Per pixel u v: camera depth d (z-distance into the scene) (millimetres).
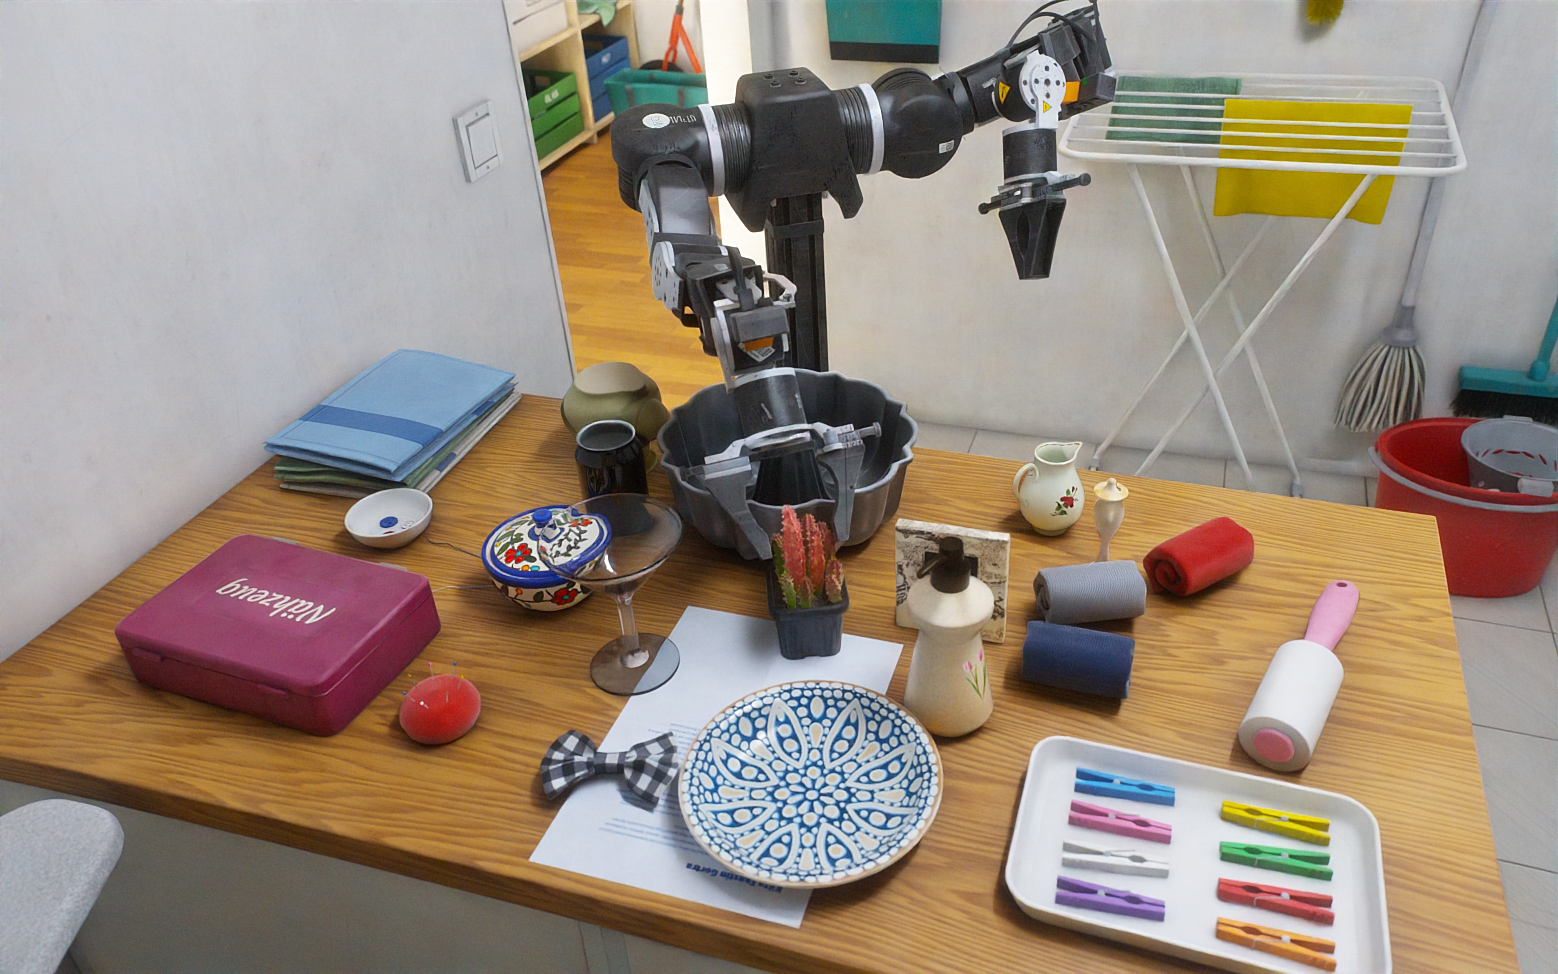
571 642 1095
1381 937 792
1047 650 985
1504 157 2385
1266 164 1986
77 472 1160
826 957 818
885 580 1149
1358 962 797
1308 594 1108
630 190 1374
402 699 1045
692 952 901
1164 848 875
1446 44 2314
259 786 971
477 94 1675
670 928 857
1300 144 2206
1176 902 838
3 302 1071
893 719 958
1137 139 2436
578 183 4736
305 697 985
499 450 1379
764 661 1061
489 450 1380
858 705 977
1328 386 2736
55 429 1132
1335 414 2708
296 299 1396
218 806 960
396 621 1050
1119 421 2848
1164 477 2858
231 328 1311
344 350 1484
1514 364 2587
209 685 1032
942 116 1403
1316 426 2795
